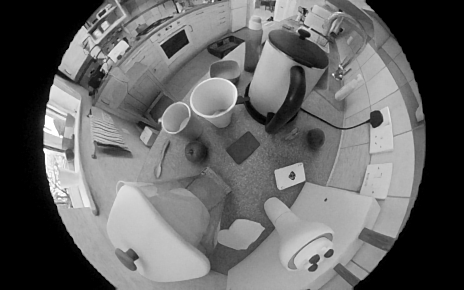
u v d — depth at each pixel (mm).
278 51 117
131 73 603
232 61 316
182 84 1418
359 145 191
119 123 813
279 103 212
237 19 1376
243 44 395
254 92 245
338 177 233
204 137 309
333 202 135
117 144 453
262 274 115
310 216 168
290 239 85
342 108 321
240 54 377
